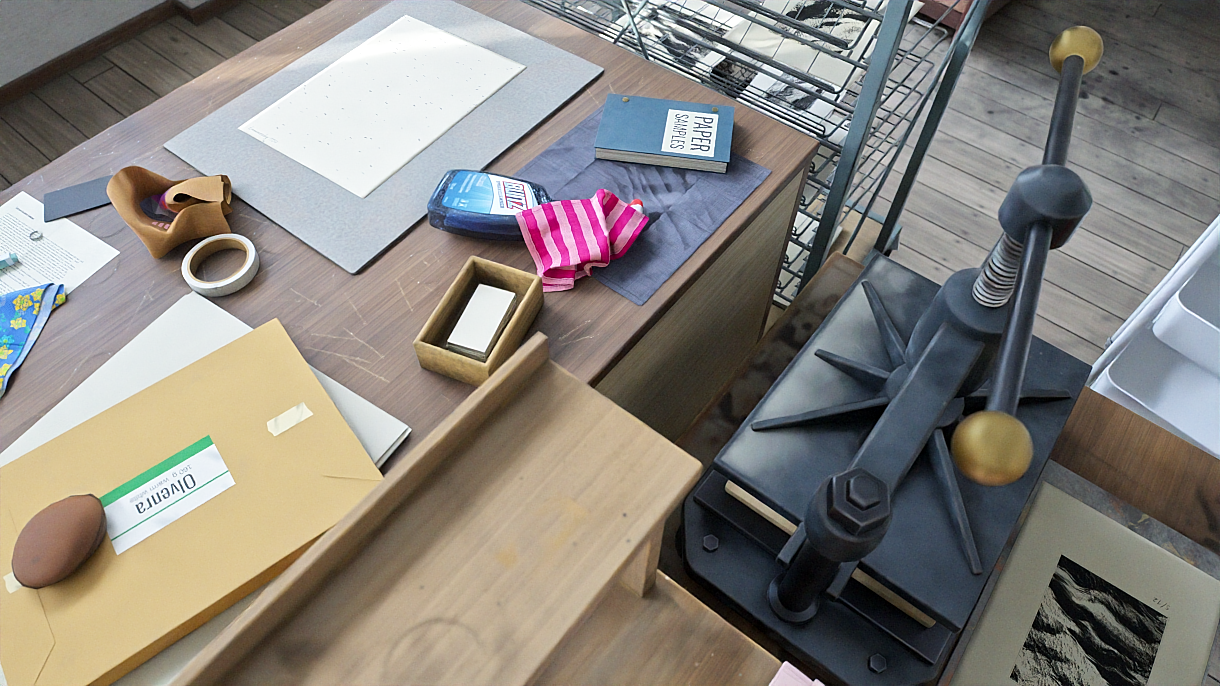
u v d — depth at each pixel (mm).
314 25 1365
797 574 851
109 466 818
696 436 1154
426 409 902
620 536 533
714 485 1026
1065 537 1054
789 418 957
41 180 1131
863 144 1244
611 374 977
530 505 546
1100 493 1093
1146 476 1115
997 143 2549
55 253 1043
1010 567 1029
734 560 979
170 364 928
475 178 1069
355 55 1300
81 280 1015
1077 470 1121
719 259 1087
